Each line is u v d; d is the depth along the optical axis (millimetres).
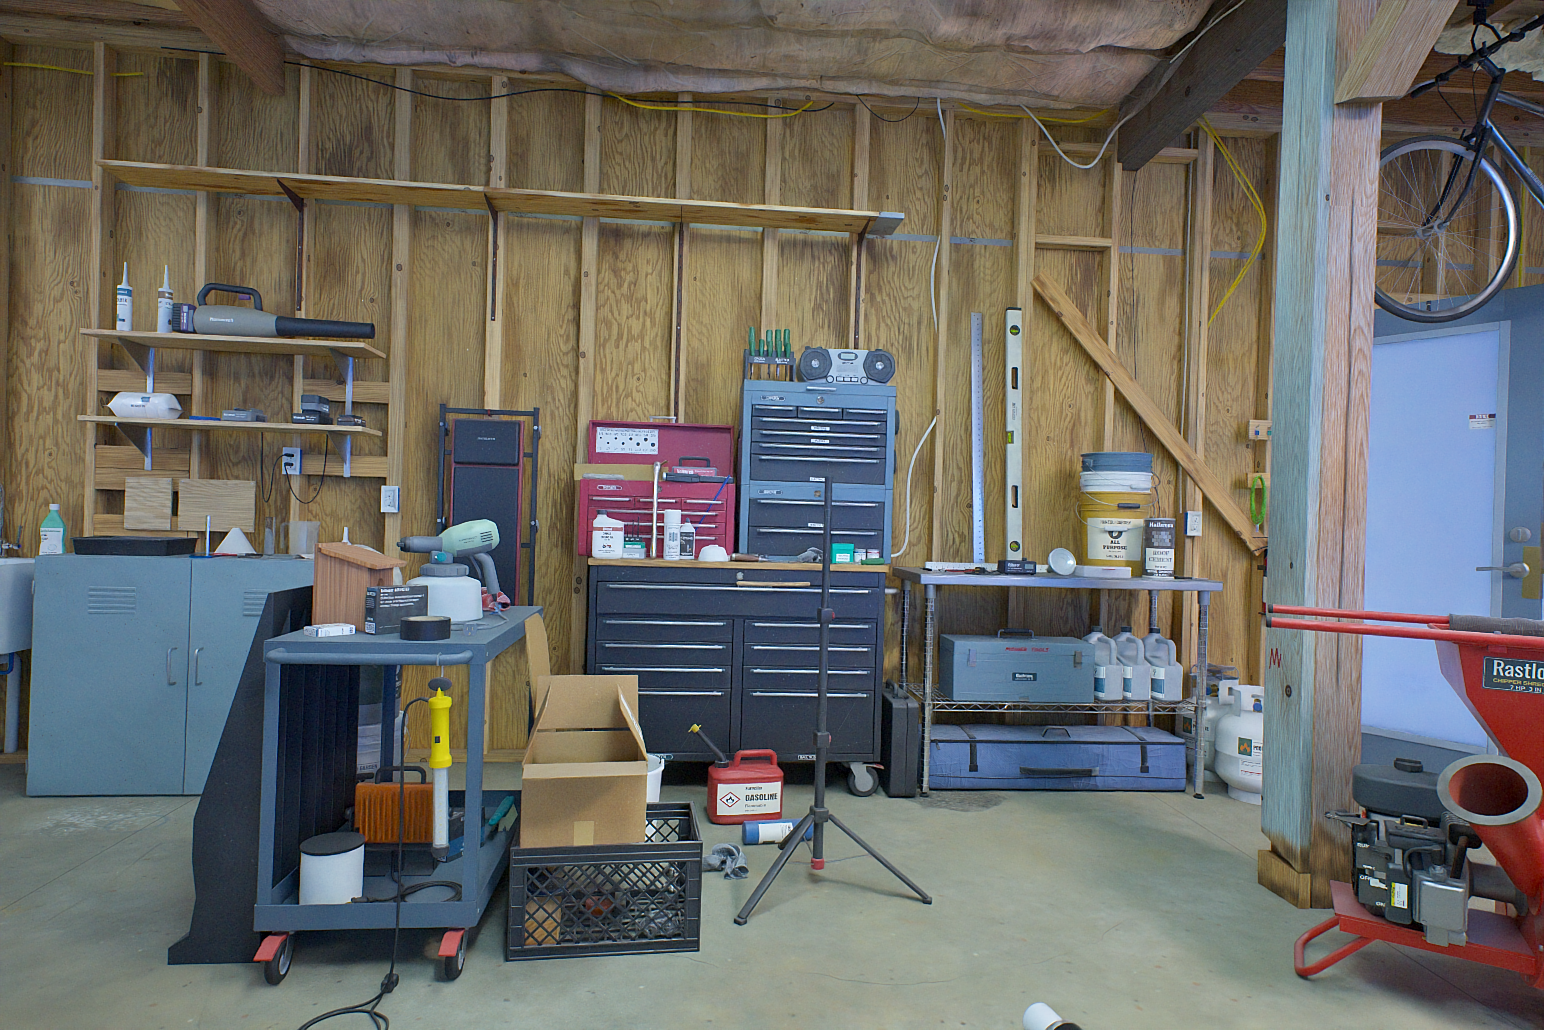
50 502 3863
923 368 4214
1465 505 3742
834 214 3840
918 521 4214
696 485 3686
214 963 2186
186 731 3395
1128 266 4306
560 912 2380
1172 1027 2029
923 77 3911
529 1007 2025
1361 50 2576
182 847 2908
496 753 3955
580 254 4066
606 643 3469
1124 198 4303
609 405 4079
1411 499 3894
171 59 3904
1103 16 3344
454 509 3871
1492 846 1964
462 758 3936
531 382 4047
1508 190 3290
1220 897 2749
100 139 3795
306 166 3870
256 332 3684
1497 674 2016
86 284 3874
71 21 3794
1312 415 2689
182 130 3909
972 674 3693
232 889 2188
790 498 3685
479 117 4023
